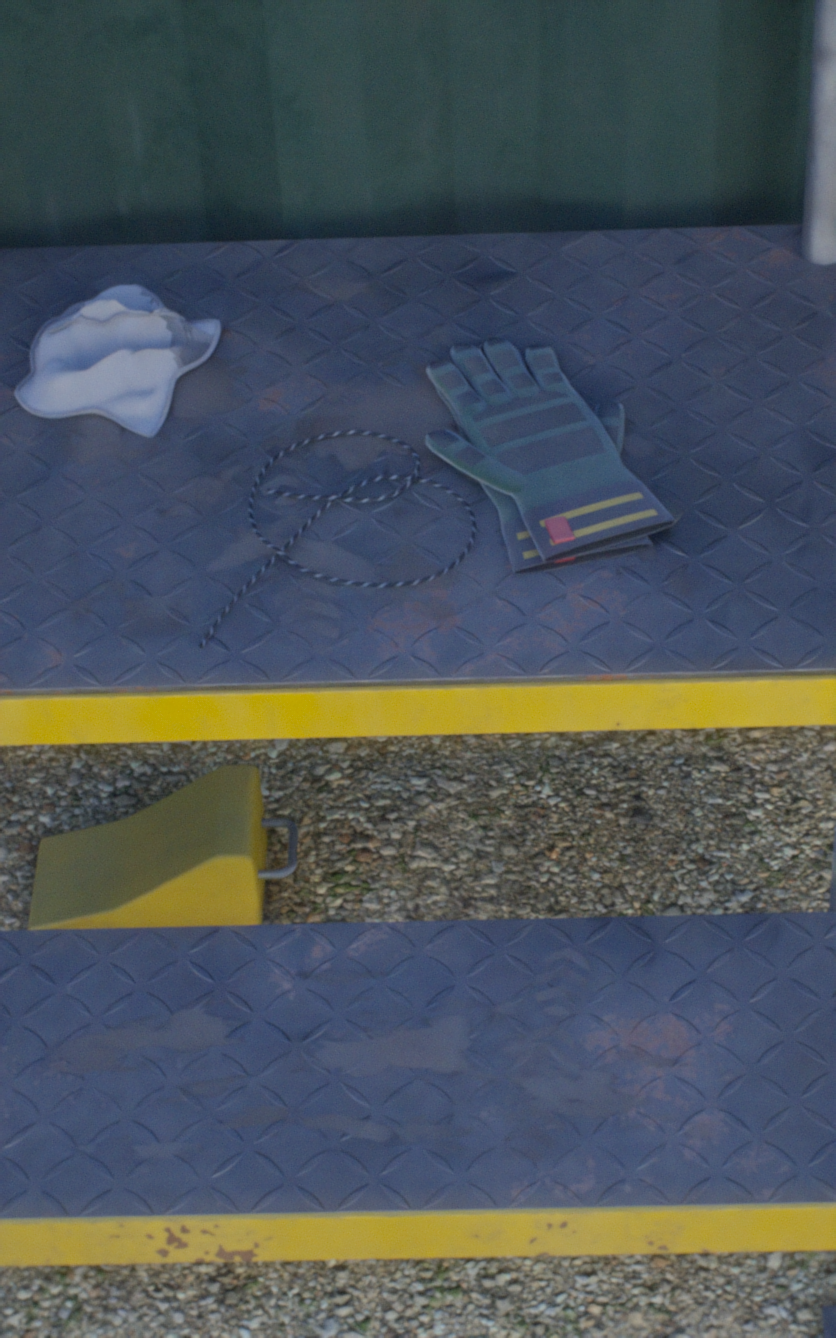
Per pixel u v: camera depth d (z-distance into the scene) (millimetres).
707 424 2126
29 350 2225
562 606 1987
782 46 2277
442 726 1966
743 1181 1933
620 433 2110
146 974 2086
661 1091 1990
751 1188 1928
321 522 2062
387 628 1978
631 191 2342
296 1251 1953
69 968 2093
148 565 2036
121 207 2396
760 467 2087
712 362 2179
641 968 2072
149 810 2480
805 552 2018
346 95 2278
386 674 1945
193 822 2424
